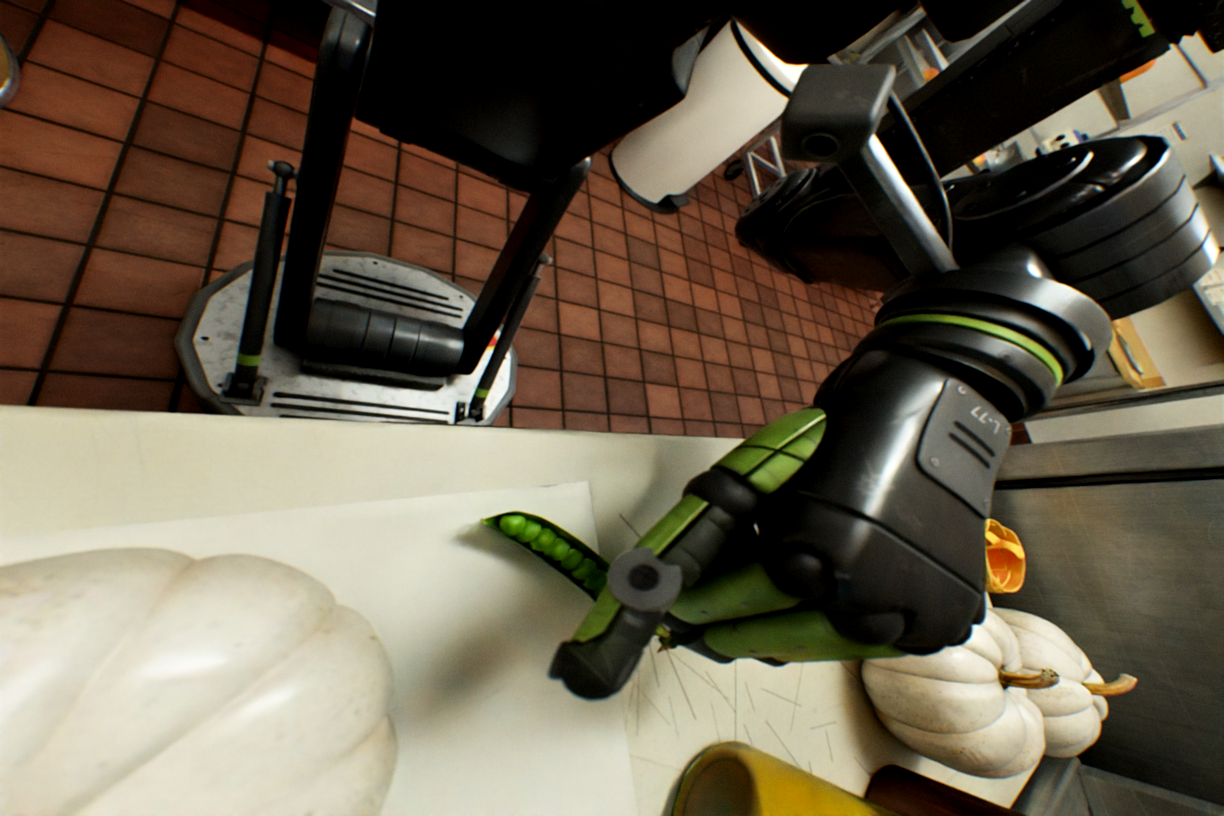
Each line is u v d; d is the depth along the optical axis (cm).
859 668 26.4
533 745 15.0
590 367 138.9
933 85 30.5
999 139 29.3
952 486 11.2
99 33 91.7
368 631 10.1
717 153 161.7
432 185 126.9
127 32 94.7
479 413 83.7
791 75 134.1
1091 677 30.9
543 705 15.6
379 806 8.6
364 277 82.4
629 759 16.7
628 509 20.5
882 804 22.3
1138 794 33.2
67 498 10.9
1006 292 12.8
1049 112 27.4
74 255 78.5
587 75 34.3
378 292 83.2
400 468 15.5
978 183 19.1
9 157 77.7
